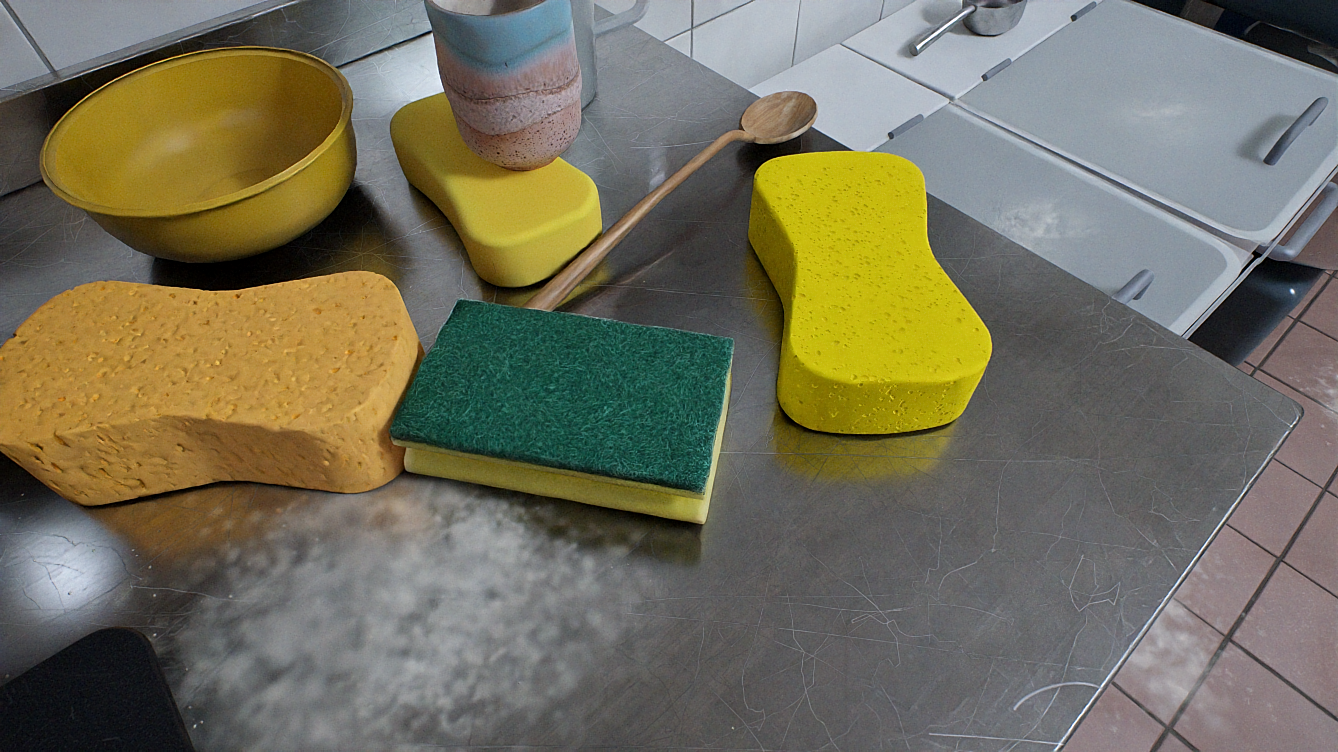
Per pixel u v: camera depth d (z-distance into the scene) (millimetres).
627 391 356
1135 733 1119
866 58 1040
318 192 455
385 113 580
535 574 347
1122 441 392
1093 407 405
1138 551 353
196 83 514
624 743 303
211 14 557
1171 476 378
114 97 484
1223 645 1201
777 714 309
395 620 334
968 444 391
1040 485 376
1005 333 438
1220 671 1174
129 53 521
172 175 515
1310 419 1470
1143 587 343
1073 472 380
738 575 347
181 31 539
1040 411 404
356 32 614
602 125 569
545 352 371
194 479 370
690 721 308
